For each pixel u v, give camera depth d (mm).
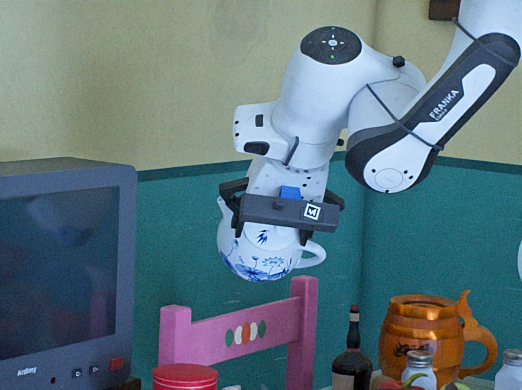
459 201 3112
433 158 1642
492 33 1544
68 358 1964
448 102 1584
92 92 2490
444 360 2226
